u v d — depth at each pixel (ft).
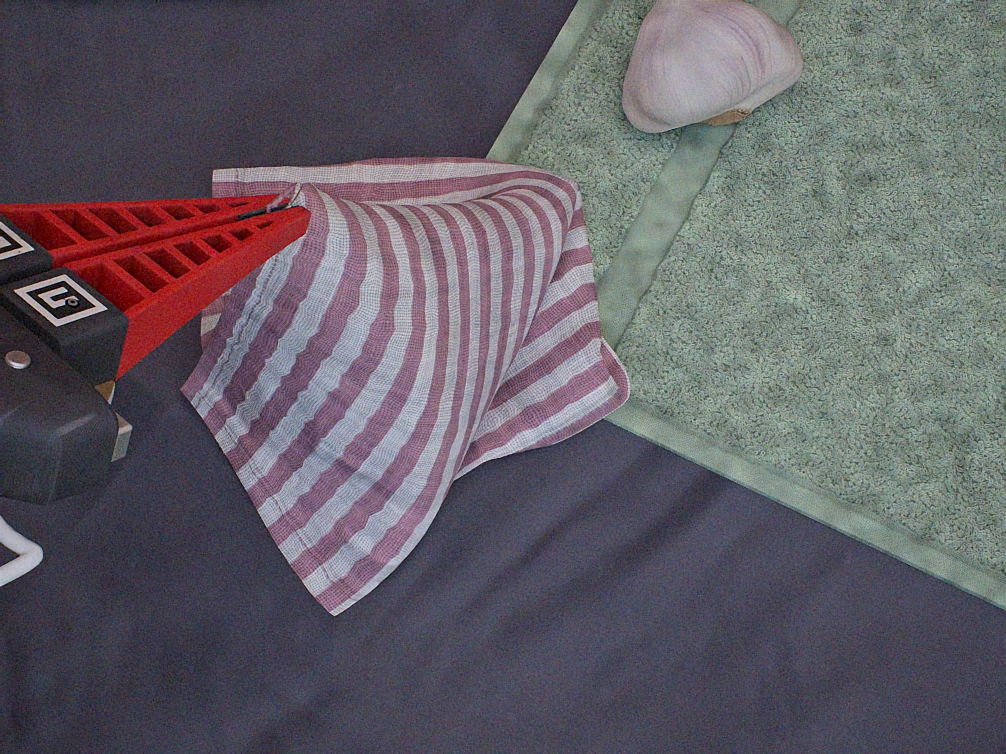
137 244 1.618
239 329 2.055
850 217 2.380
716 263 2.361
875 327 2.327
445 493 2.188
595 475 2.282
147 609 2.234
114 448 1.418
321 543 2.234
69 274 1.524
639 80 2.293
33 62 2.496
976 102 2.433
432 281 1.985
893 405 2.291
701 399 2.299
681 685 2.191
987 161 2.404
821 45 2.467
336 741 2.176
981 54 2.458
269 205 1.737
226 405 2.234
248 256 1.680
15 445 1.357
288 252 1.839
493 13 2.509
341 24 2.508
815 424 2.285
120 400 2.327
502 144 2.425
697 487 2.274
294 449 2.178
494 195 2.293
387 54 2.490
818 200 2.389
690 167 2.409
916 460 2.266
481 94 2.467
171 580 2.246
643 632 2.213
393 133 2.449
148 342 1.563
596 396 2.255
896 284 2.347
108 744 2.180
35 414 1.357
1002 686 2.183
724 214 2.385
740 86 2.284
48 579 2.250
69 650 2.219
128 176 2.435
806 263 2.359
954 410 2.288
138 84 2.482
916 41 2.466
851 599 2.222
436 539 2.258
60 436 1.357
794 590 2.228
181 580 2.246
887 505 2.247
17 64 2.496
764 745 2.165
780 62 2.312
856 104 2.436
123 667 2.211
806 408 2.292
